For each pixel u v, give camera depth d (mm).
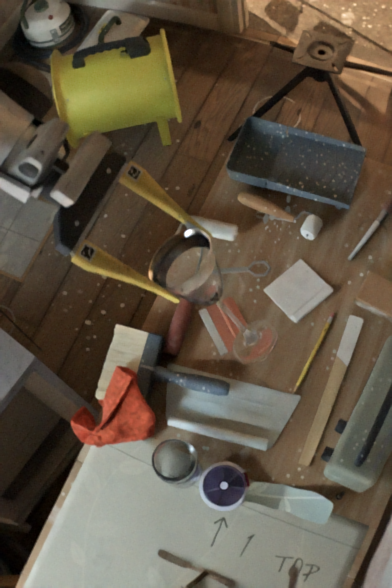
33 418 1786
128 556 1095
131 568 1085
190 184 2309
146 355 1196
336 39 2111
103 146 725
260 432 1152
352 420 1004
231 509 1094
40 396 1915
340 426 1067
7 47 2730
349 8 2579
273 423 1156
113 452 1173
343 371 1174
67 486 1158
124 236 2260
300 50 2106
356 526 1066
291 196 1331
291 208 1320
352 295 1233
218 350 1219
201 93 2468
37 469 1829
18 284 2242
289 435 1147
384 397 1007
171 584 1066
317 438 1134
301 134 1353
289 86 2199
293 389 1178
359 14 2559
